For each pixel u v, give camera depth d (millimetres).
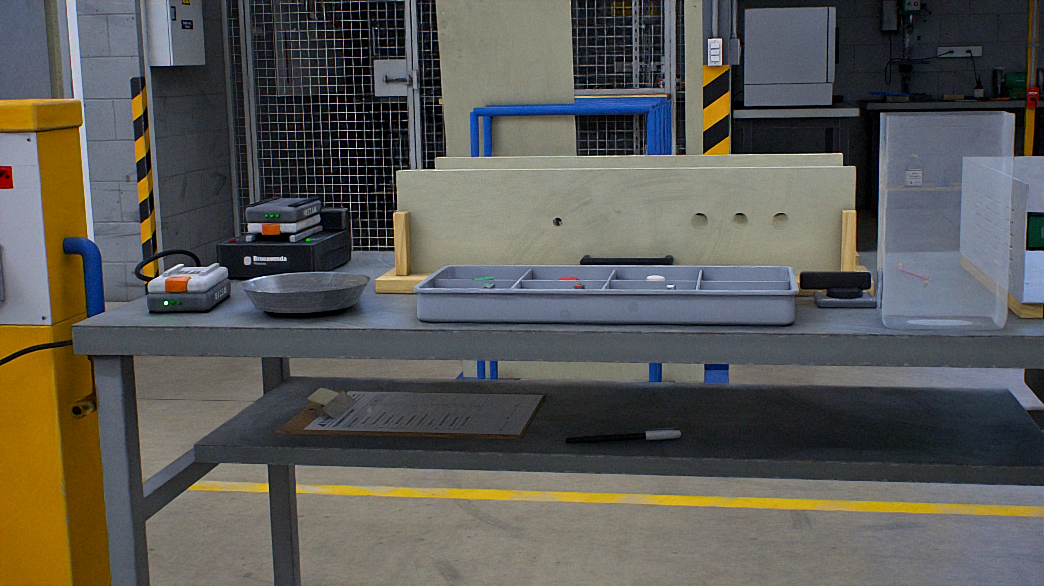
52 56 4642
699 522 3303
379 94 7322
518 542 3193
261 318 1548
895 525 3253
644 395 1958
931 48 9616
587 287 1547
